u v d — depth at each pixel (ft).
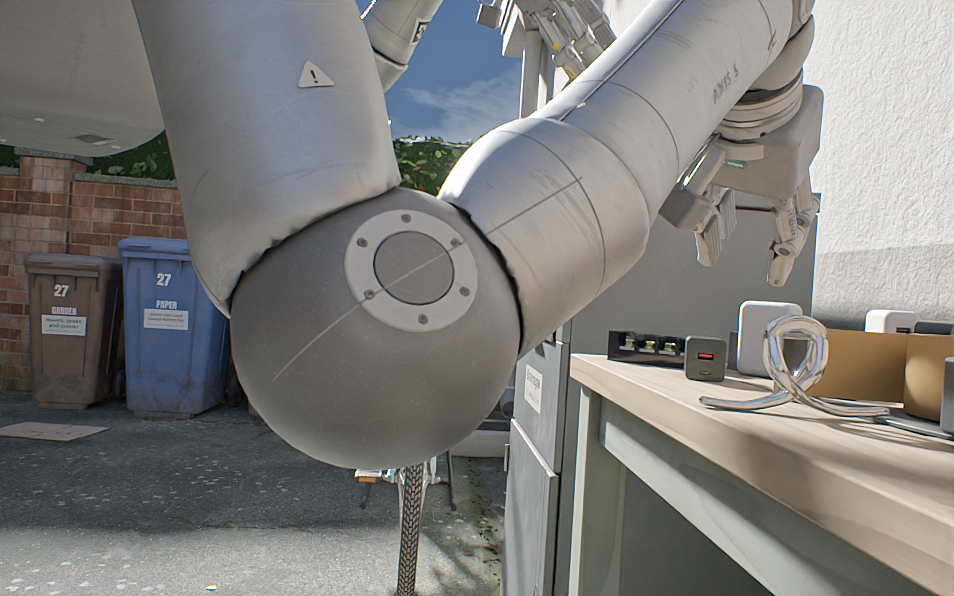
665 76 1.063
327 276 0.711
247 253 0.750
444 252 0.754
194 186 0.792
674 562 3.390
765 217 3.429
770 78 1.480
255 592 6.832
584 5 2.966
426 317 0.715
